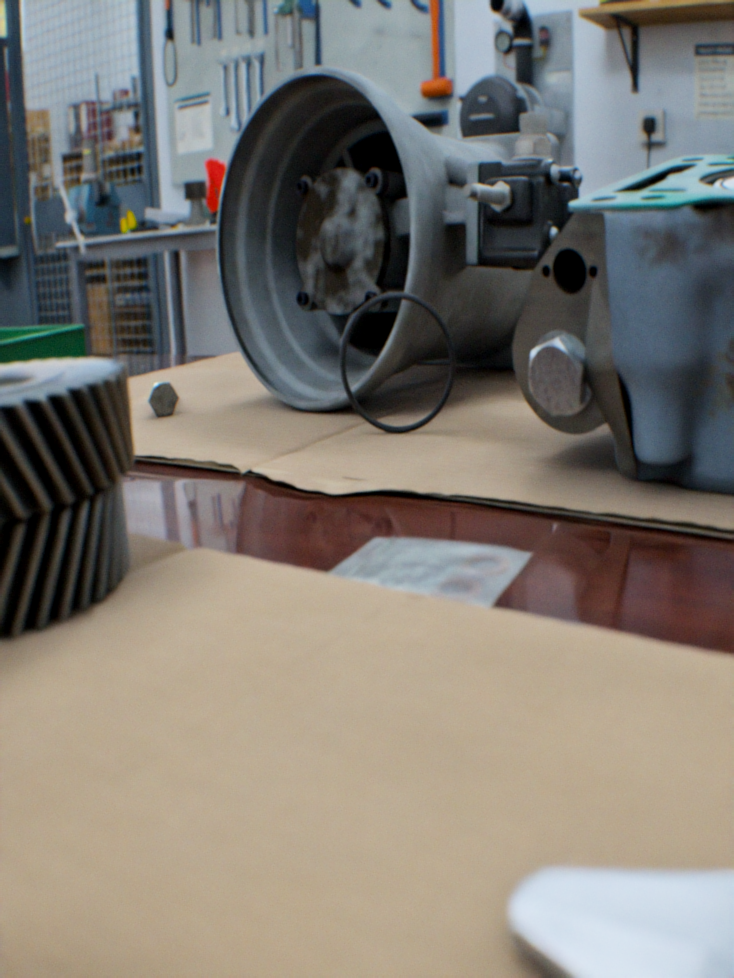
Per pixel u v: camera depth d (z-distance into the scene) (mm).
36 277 4474
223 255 639
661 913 141
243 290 652
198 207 3252
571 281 422
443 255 571
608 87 2805
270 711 220
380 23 3133
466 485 429
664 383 375
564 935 138
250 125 604
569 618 297
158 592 296
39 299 4508
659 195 366
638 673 230
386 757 199
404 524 394
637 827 172
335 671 239
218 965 143
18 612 265
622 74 2772
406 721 213
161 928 151
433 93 3034
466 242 561
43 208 4311
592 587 320
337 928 151
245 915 154
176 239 3085
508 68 2953
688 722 206
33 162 6720
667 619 292
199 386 744
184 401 682
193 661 247
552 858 165
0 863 167
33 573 266
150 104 3796
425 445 507
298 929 151
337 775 194
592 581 325
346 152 649
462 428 543
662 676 227
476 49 3000
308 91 590
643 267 360
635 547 355
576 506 393
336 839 173
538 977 139
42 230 4349
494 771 193
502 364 736
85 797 188
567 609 303
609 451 478
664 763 192
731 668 229
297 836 175
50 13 6685
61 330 998
